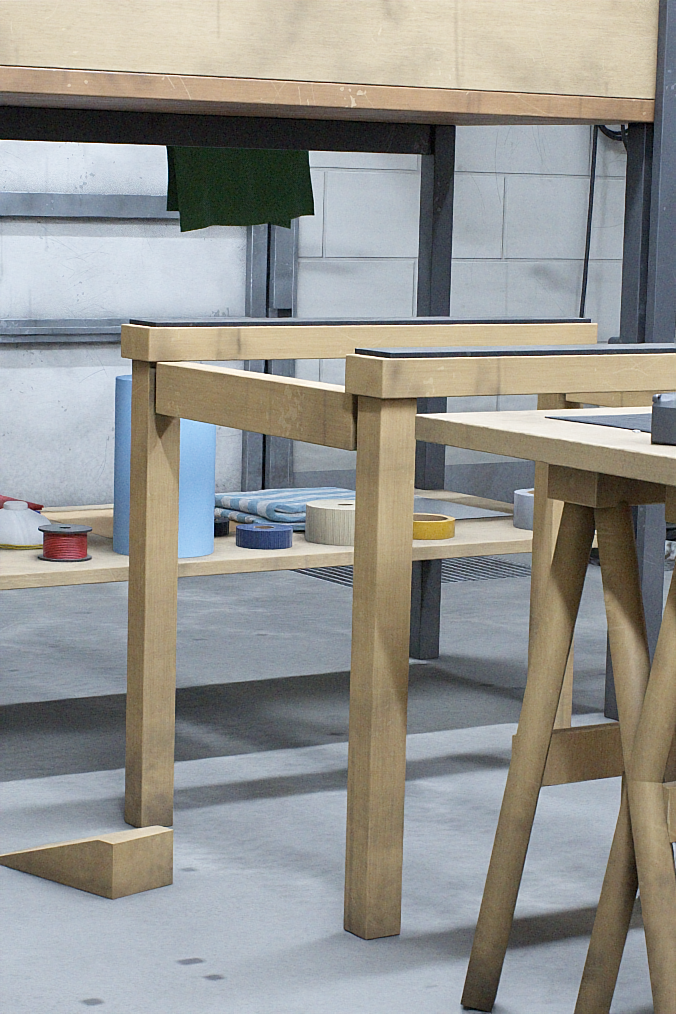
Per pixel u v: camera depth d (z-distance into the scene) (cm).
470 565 512.7
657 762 211.6
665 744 210.9
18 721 354.1
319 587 478.2
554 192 593.2
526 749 226.0
